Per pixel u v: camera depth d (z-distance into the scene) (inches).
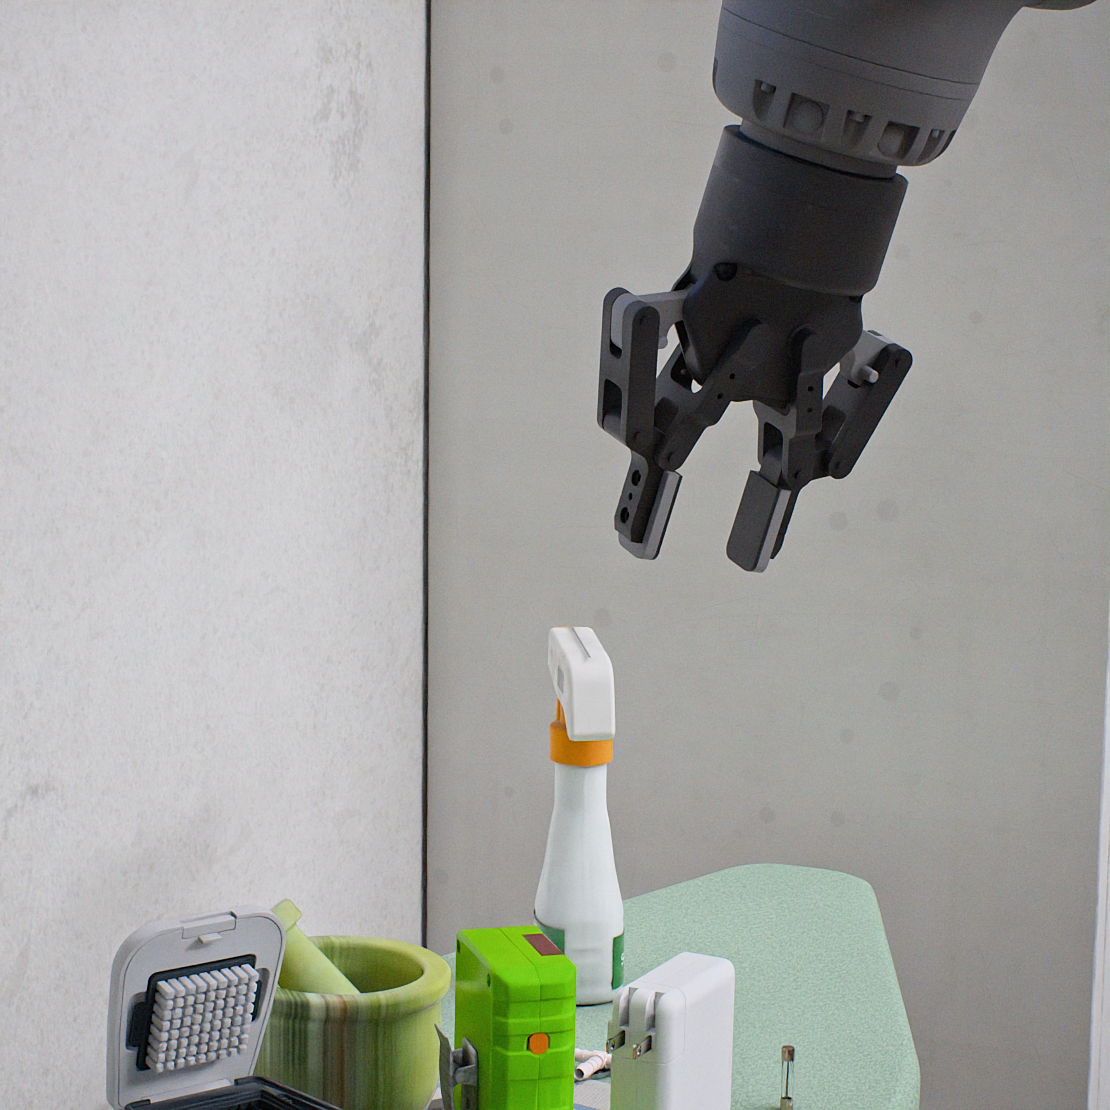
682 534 79.66
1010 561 76.57
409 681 82.41
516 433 80.93
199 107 69.58
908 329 76.60
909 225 76.18
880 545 77.74
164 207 68.48
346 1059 54.51
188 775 71.51
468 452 81.53
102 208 66.04
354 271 77.48
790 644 79.04
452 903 83.80
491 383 80.97
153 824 70.15
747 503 51.26
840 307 49.80
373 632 80.12
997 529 76.56
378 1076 54.73
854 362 50.65
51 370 64.65
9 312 62.99
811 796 79.48
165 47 67.97
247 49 71.44
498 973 51.67
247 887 74.67
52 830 66.10
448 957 69.31
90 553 66.68
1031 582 76.45
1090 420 75.28
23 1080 65.77
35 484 64.41
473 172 80.23
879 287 76.71
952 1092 79.32
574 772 65.68
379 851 81.48
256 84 71.97
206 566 71.54
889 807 78.74
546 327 80.16
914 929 79.01
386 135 78.57
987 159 75.20
